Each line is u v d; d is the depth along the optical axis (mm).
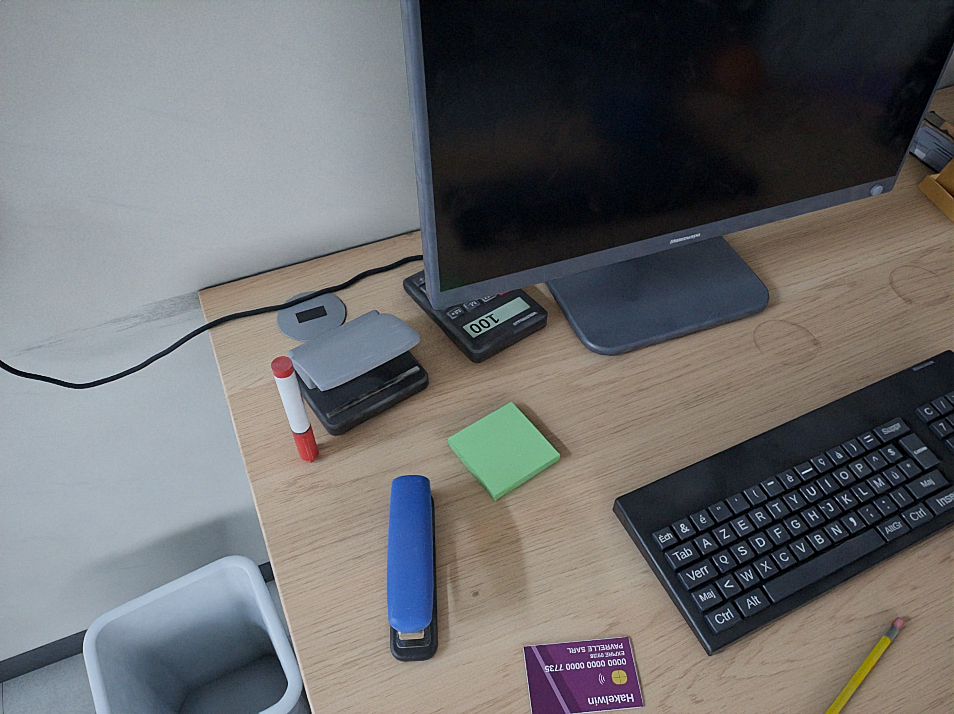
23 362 825
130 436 977
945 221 931
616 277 842
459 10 514
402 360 760
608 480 689
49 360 838
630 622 604
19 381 842
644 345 786
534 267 709
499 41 540
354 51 723
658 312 807
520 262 698
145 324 856
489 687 571
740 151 700
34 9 589
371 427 726
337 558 638
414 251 889
